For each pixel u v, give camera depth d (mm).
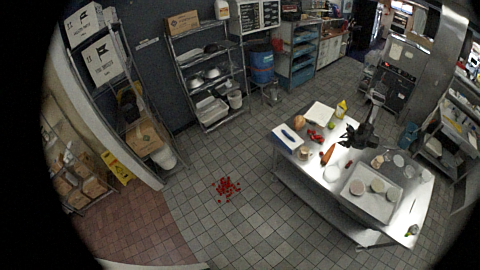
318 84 3398
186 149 2204
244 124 2580
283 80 3146
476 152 745
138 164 1308
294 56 2728
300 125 1285
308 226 1404
